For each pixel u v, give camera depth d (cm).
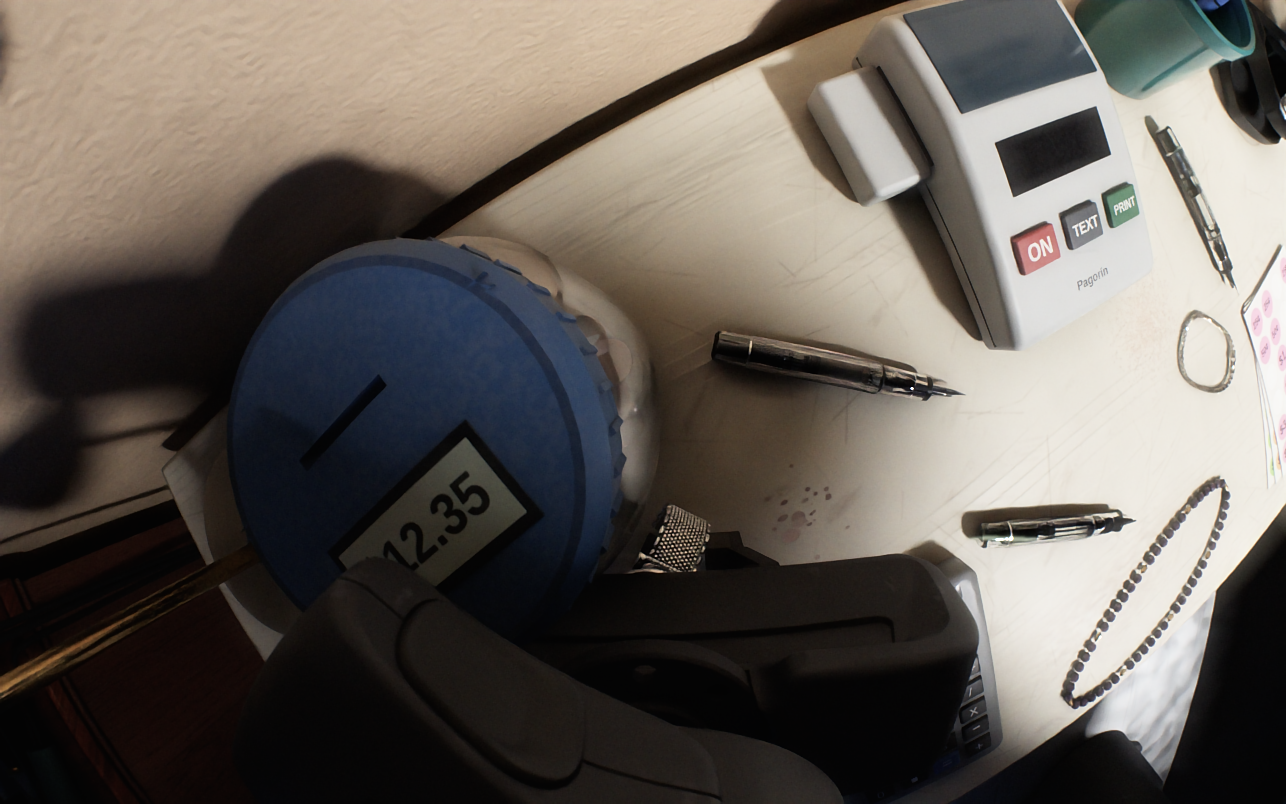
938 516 26.1
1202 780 109.5
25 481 17.1
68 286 11.5
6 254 7.9
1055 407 25.4
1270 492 25.3
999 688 26.9
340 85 14.1
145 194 11.6
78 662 10.9
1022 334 21.4
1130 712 42.0
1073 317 21.4
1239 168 23.2
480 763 6.0
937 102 18.9
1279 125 18.7
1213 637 103.5
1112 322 24.8
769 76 24.3
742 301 25.4
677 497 26.3
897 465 25.9
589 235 25.3
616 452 11.3
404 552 10.1
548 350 9.8
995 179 19.4
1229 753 108.4
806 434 25.9
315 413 10.0
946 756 25.9
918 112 20.4
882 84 21.6
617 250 25.3
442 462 9.9
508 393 9.8
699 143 24.7
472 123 21.5
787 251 25.1
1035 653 26.7
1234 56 13.9
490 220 25.3
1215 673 104.7
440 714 6.3
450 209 28.6
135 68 7.7
